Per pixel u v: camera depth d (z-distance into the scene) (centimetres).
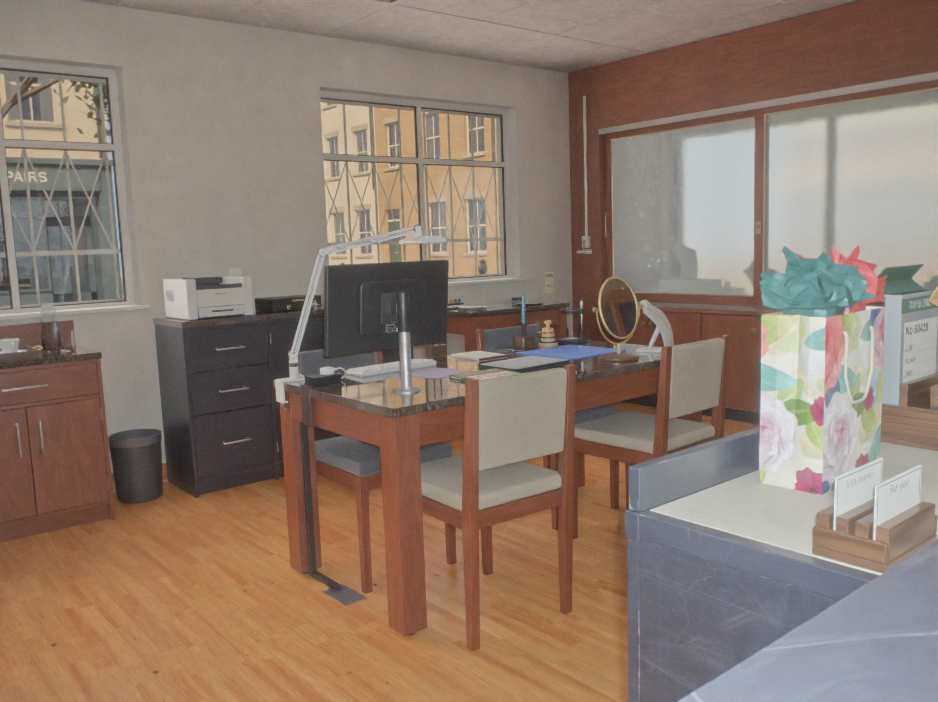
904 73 432.9
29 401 356.2
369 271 265.9
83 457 372.3
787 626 84.1
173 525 372.2
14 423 353.1
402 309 266.4
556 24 479.2
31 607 288.7
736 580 88.3
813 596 81.4
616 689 223.5
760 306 514.8
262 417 432.8
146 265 431.2
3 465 351.6
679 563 94.1
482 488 252.2
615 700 218.1
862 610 31.9
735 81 510.4
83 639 263.2
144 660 248.3
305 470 303.2
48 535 363.9
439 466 279.1
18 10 383.9
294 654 249.2
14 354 352.5
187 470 418.4
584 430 327.3
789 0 442.9
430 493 257.3
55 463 364.9
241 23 452.1
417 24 468.6
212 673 239.4
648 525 96.8
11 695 230.2
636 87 569.8
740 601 88.2
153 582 307.8
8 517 354.3
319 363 323.2
